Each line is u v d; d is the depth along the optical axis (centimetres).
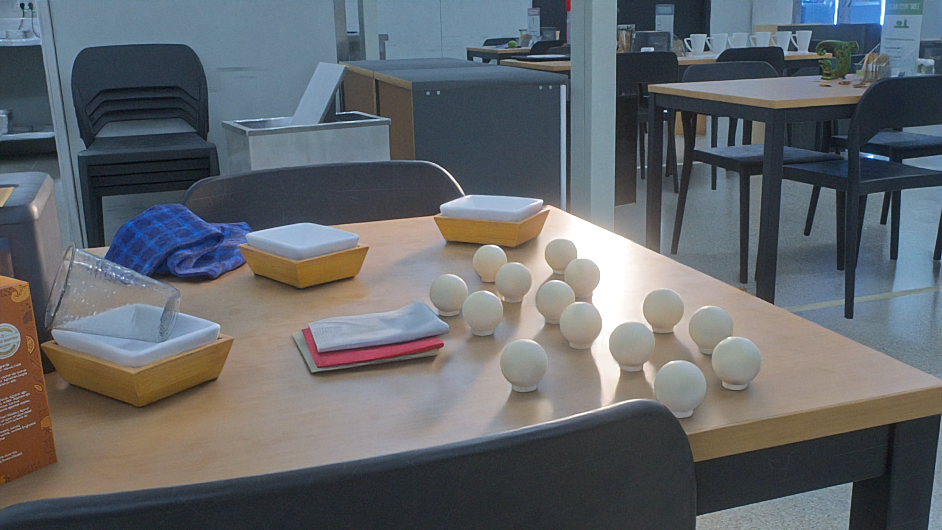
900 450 75.7
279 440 68.1
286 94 413.5
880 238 430.4
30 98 765.6
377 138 249.9
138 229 114.9
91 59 365.9
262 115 412.3
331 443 67.5
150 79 375.7
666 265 111.7
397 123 297.6
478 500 54.4
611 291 102.0
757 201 517.6
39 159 739.4
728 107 323.9
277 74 410.2
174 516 48.7
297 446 67.1
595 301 98.7
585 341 84.2
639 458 60.3
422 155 272.5
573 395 74.8
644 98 633.5
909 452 76.1
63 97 384.4
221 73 402.4
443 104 270.5
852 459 75.0
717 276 376.4
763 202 310.7
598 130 283.4
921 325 314.0
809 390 74.7
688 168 396.3
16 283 61.9
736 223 466.7
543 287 91.4
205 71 400.1
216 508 49.0
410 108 277.1
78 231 397.9
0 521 47.9
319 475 50.1
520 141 279.9
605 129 284.1
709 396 74.0
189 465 64.7
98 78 367.8
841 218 375.5
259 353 85.8
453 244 124.2
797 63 560.9
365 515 51.9
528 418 70.8
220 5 395.6
